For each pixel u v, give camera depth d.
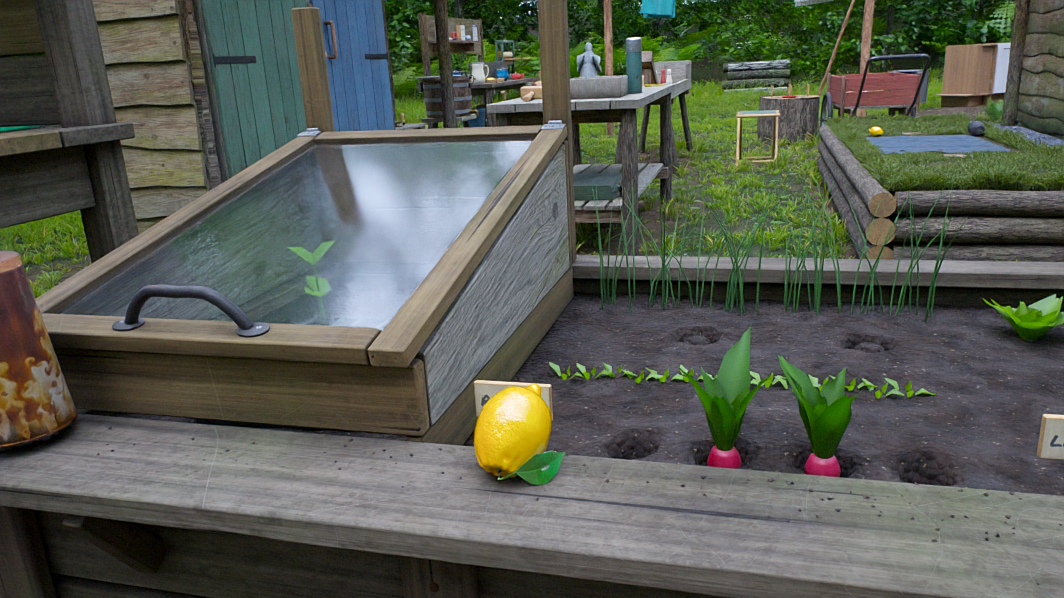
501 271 0.915
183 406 0.770
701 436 0.803
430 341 0.723
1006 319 1.028
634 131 3.477
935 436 0.783
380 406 0.710
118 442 0.734
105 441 0.738
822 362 0.975
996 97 11.011
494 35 25.339
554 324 1.176
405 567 0.662
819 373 0.946
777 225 4.148
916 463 0.741
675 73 7.565
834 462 0.729
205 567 0.756
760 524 0.556
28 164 1.179
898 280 1.152
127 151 3.898
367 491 0.626
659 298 1.252
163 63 3.704
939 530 0.538
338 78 4.911
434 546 0.567
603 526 0.563
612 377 0.964
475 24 9.174
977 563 0.503
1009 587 0.479
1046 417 0.610
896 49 19.547
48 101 1.300
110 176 1.306
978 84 10.701
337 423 0.728
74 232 4.986
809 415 0.722
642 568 0.527
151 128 3.815
